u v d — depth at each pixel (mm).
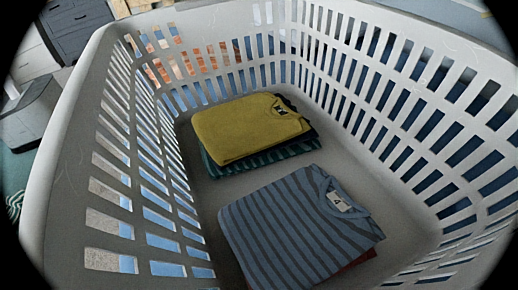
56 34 1888
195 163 464
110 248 136
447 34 228
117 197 955
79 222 122
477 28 558
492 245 142
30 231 95
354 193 386
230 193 407
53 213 107
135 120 298
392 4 812
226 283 298
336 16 378
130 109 299
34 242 91
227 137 434
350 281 290
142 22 398
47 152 137
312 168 374
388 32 298
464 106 237
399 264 295
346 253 271
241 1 440
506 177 373
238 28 472
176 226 253
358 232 290
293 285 247
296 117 465
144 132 310
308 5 435
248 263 273
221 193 408
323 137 487
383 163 383
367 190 387
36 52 1915
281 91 605
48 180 119
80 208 129
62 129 153
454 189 372
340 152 453
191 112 550
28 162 1160
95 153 176
